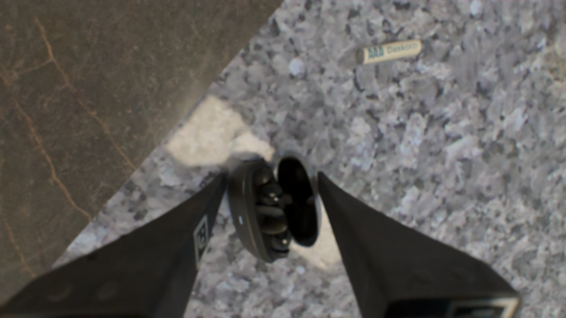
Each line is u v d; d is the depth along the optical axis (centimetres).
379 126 17.8
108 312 5.8
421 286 6.5
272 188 13.0
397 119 18.0
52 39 13.9
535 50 19.2
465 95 18.7
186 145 15.7
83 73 14.4
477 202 20.2
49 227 15.2
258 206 13.6
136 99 15.1
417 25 17.3
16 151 14.4
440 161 19.1
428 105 18.2
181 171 15.8
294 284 18.3
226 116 15.9
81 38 14.2
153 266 7.1
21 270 15.2
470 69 18.4
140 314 5.9
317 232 15.2
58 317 5.7
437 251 7.9
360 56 16.2
